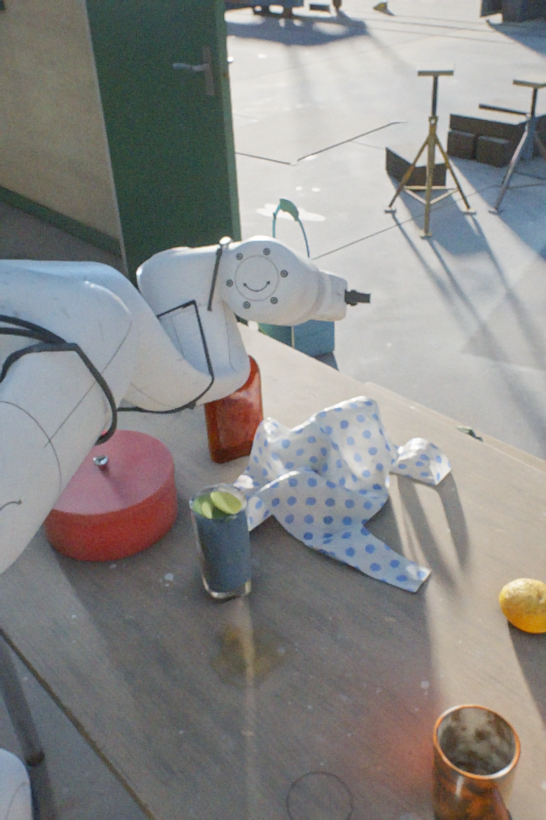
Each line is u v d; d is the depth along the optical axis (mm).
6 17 3891
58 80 3759
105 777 1660
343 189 4688
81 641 1006
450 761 831
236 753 867
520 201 4387
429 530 1146
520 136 4841
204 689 938
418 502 1198
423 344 3114
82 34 3454
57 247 4131
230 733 888
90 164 3847
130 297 600
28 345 442
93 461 1146
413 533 1143
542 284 3510
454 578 1067
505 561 1088
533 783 824
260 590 1064
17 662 1918
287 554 1119
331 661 963
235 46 8881
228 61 2594
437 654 965
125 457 1174
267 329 3192
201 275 715
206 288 718
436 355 3039
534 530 1136
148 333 617
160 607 1047
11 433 419
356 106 6344
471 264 3721
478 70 7259
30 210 4538
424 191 4595
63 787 1646
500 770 808
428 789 824
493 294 3450
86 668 971
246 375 740
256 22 10295
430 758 852
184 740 883
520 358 2993
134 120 3107
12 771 596
